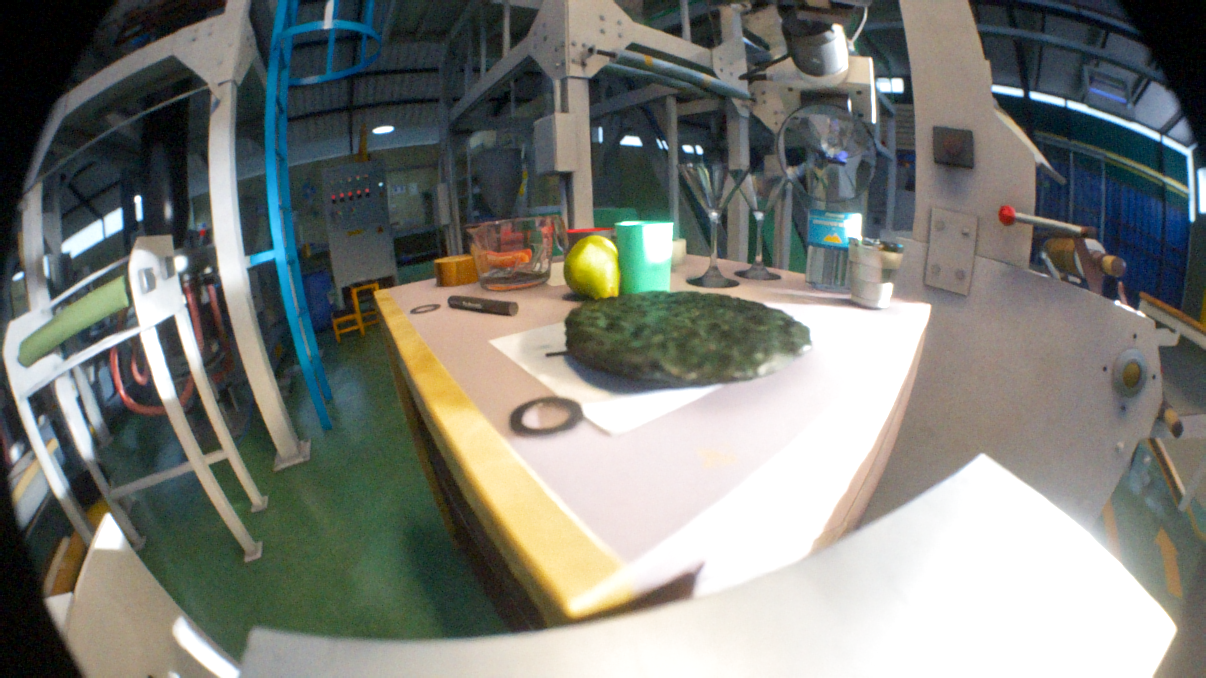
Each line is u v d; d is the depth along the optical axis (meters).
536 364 0.313
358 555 0.917
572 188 1.203
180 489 0.962
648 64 1.087
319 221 6.493
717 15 1.899
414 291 0.654
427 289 0.659
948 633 0.076
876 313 0.436
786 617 0.103
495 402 0.257
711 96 1.553
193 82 1.102
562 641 0.101
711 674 0.088
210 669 0.175
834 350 0.323
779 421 0.222
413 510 1.129
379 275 3.787
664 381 0.264
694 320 0.319
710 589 0.190
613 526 0.154
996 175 0.441
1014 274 0.474
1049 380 0.443
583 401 0.254
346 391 1.963
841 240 0.499
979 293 0.552
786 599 0.110
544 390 0.272
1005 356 0.528
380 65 4.871
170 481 0.984
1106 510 0.575
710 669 0.089
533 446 0.209
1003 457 0.553
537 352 0.338
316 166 6.005
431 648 0.094
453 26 1.724
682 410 0.240
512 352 0.340
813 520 0.303
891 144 3.339
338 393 1.939
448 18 1.734
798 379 0.272
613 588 0.127
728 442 0.206
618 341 0.277
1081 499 0.366
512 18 1.927
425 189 7.837
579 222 1.258
